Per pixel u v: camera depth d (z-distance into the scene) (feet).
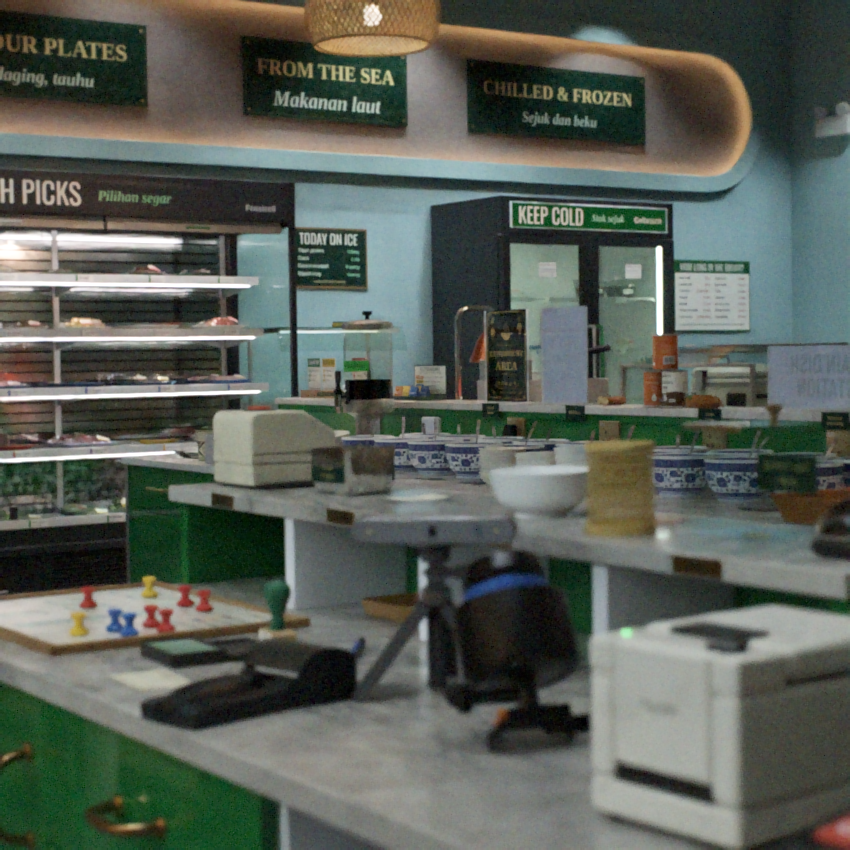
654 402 16.045
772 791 3.558
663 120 33.729
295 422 7.683
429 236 30.719
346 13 19.499
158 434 27.322
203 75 28.125
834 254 34.828
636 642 3.724
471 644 4.491
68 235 26.389
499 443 16.151
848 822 3.230
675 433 15.541
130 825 5.044
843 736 3.696
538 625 4.456
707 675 3.551
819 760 3.649
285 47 28.868
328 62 29.343
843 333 34.701
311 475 7.736
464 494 7.152
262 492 7.415
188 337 26.209
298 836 4.583
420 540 5.174
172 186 25.039
